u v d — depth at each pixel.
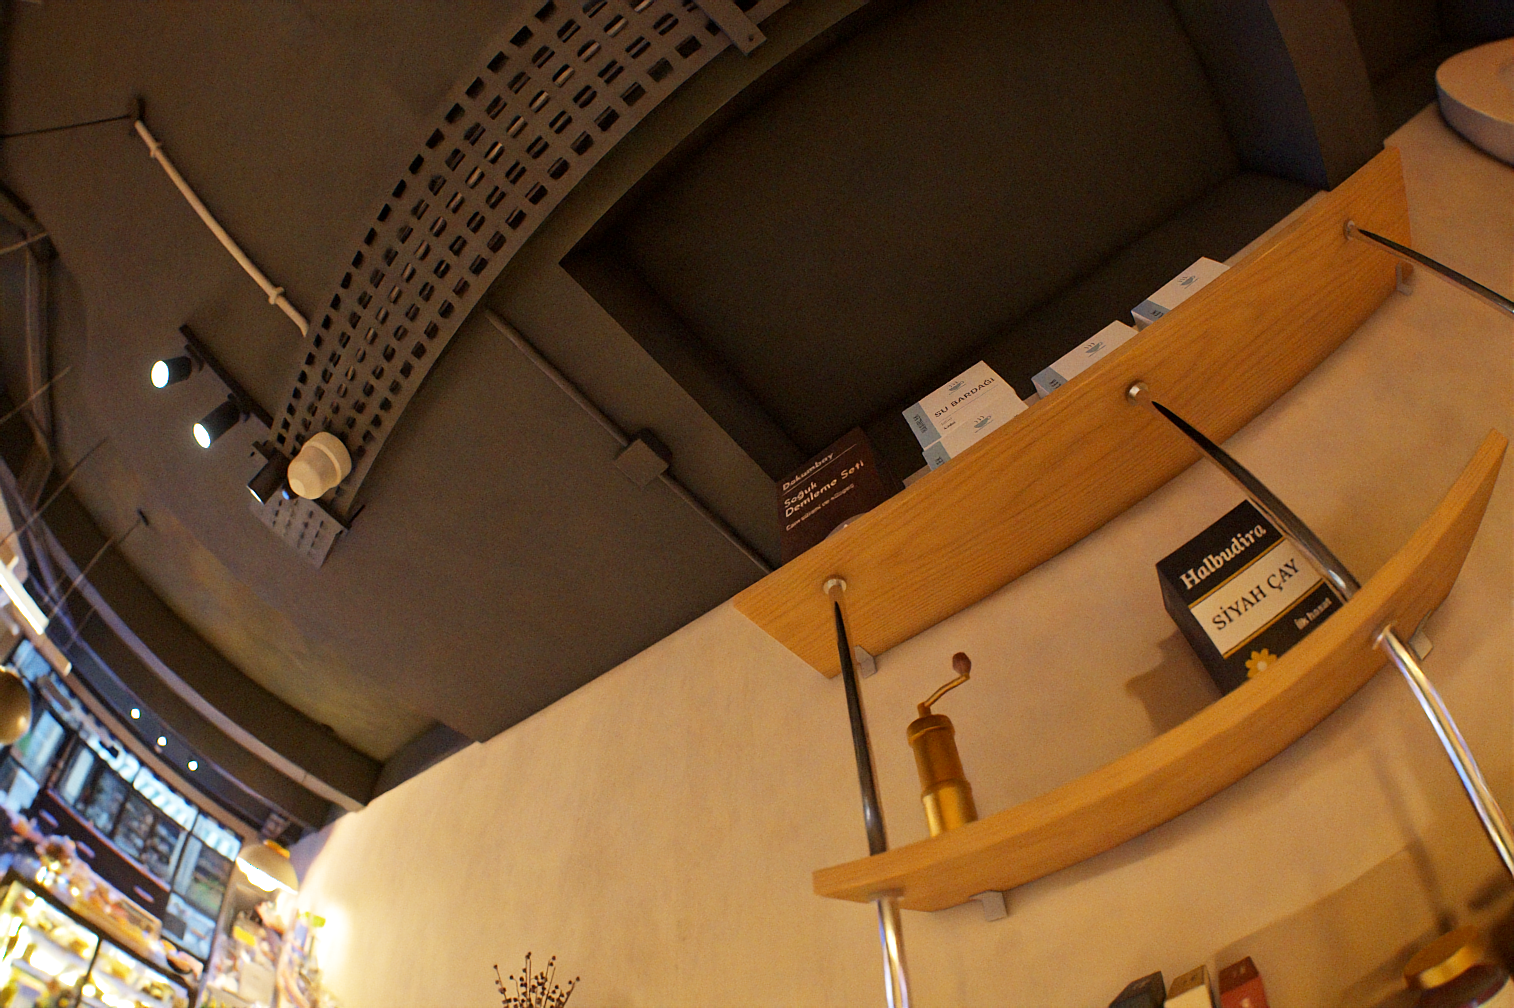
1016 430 0.567
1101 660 0.550
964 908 0.461
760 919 0.607
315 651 1.902
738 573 1.167
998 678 0.639
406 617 1.251
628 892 0.787
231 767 2.735
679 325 1.087
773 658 0.977
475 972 0.847
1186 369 0.513
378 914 1.376
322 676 2.033
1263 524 0.363
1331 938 0.158
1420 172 0.320
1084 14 0.667
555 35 0.474
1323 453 0.440
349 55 0.458
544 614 1.240
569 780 1.155
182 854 3.173
